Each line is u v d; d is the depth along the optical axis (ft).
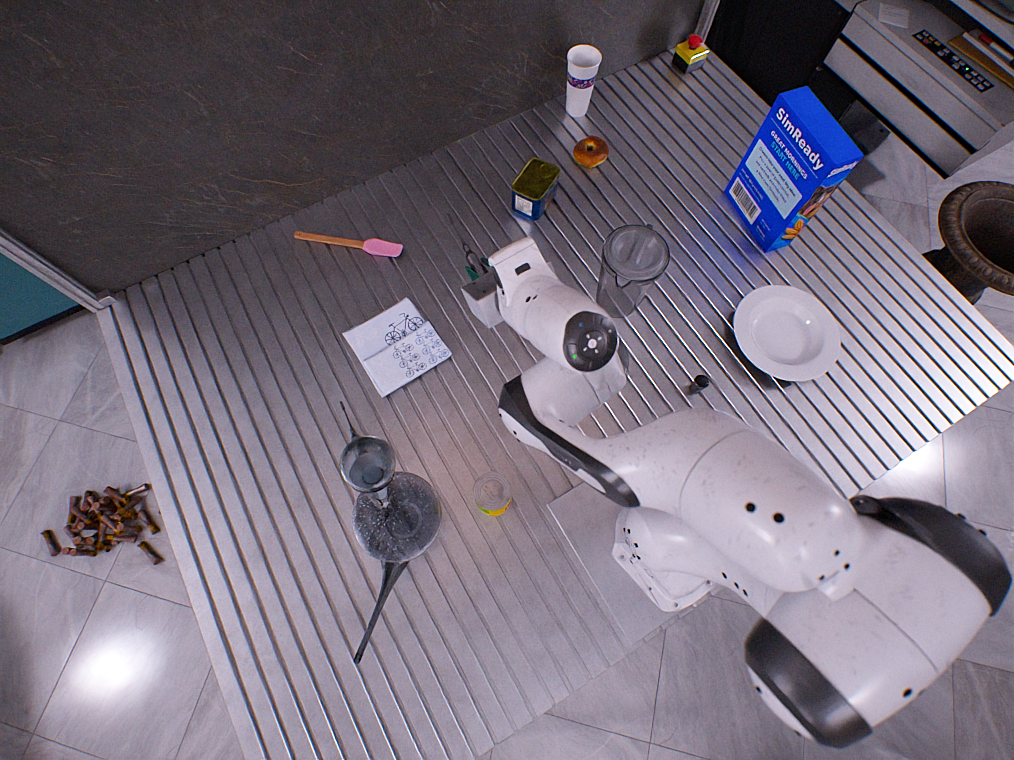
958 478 5.935
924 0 5.720
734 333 3.915
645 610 3.287
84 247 3.692
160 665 5.223
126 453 6.024
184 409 3.807
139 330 4.081
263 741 3.081
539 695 3.142
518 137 4.763
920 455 6.034
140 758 4.927
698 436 1.516
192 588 3.356
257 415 3.787
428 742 3.051
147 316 4.083
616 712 5.089
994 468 5.978
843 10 6.288
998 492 5.876
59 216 3.413
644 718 5.070
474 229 4.388
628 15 4.549
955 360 3.960
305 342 4.002
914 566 1.243
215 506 3.548
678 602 3.281
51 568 5.556
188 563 3.412
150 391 3.853
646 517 2.311
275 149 3.856
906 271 4.253
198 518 3.518
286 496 3.613
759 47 7.551
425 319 4.120
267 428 3.751
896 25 5.784
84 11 2.610
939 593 1.212
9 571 5.541
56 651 5.260
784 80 7.451
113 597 5.454
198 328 4.044
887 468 3.664
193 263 4.263
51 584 5.496
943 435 6.123
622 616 3.274
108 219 3.615
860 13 5.936
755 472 1.353
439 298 4.145
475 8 3.745
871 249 4.328
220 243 4.310
